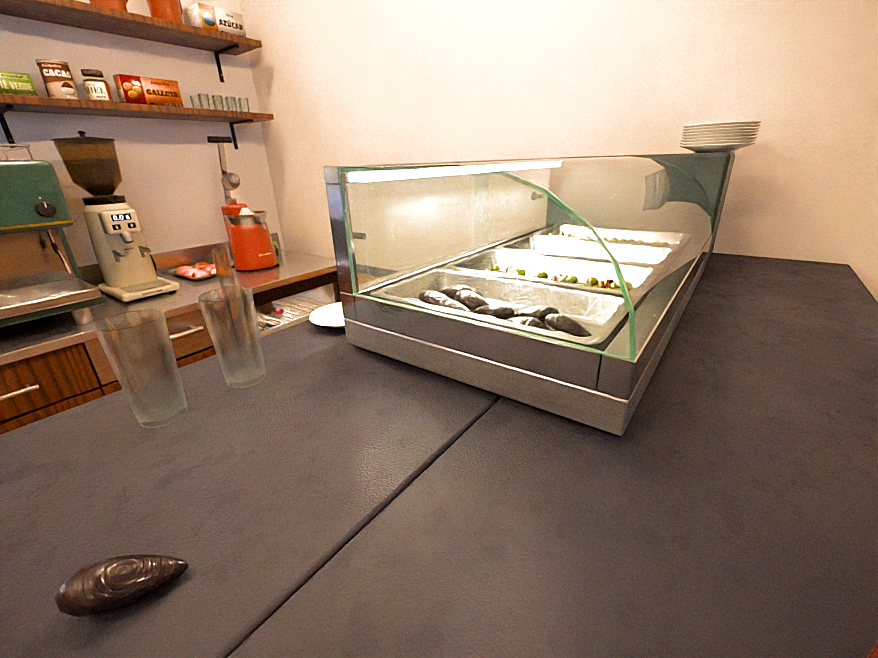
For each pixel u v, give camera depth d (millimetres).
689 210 663
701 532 297
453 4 1334
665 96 1079
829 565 270
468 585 266
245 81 2044
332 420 441
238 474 368
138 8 1654
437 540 298
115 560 263
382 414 449
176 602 261
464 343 467
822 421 413
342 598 260
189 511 330
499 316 535
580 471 358
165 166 1844
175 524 319
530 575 271
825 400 447
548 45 1206
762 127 986
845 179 931
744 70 971
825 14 868
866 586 257
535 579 268
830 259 991
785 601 250
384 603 256
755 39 943
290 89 1929
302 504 333
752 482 340
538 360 414
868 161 901
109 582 250
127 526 318
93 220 1481
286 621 248
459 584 266
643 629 238
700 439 393
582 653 227
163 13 1593
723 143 880
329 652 232
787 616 242
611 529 302
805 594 253
